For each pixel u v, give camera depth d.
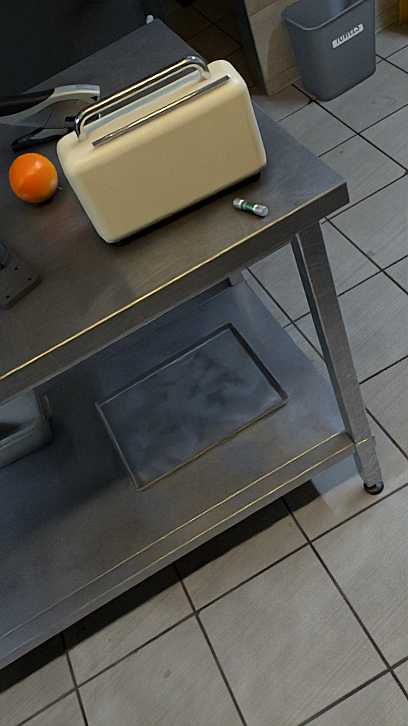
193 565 1.662
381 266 2.059
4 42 1.990
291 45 2.702
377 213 2.201
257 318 1.754
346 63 2.560
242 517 1.458
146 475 1.561
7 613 1.464
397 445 1.693
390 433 1.716
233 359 1.691
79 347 0.940
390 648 1.428
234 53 3.071
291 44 2.699
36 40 1.978
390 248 2.092
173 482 1.531
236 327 1.731
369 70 2.629
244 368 1.664
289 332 2.012
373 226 2.171
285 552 1.612
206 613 1.583
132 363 1.791
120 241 1.009
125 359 1.807
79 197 0.936
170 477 1.542
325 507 1.649
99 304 0.950
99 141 0.892
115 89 1.300
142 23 2.147
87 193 0.926
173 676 1.523
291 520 1.655
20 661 1.654
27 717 1.571
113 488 1.571
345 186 0.955
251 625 1.537
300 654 1.471
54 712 1.559
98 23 2.004
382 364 1.847
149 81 0.891
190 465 1.545
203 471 1.525
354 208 2.247
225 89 0.896
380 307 1.967
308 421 1.521
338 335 1.207
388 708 1.368
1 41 1.988
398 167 2.299
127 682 1.547
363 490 1.647
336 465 1.707
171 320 1.844
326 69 2.538
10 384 0.932
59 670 1.611
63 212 1.111
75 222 1.085
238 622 1.549
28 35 1.969
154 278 0.948
